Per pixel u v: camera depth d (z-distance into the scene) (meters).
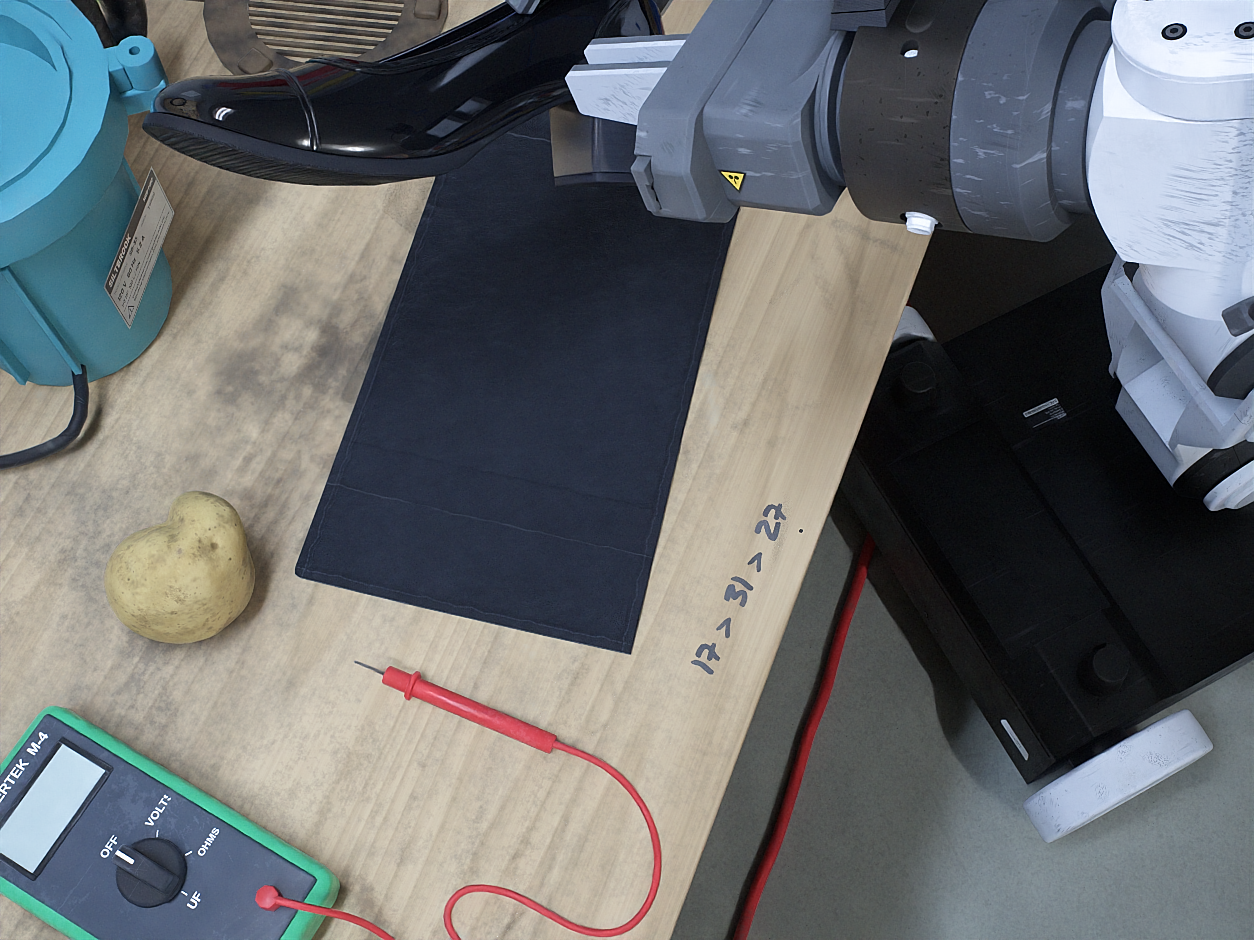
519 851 0.757
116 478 0.835
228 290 0.882
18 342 0.800
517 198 0.905
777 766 1.678
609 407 0.851
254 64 0.933
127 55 0.715
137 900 0.703
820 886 1.627
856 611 1.749
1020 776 1.675
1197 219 0.494
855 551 1.778
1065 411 1.663
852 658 1.727
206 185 0.911
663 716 0.784
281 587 0.811
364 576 0.810
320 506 0.826
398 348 0.865
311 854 0.756
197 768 0.772
